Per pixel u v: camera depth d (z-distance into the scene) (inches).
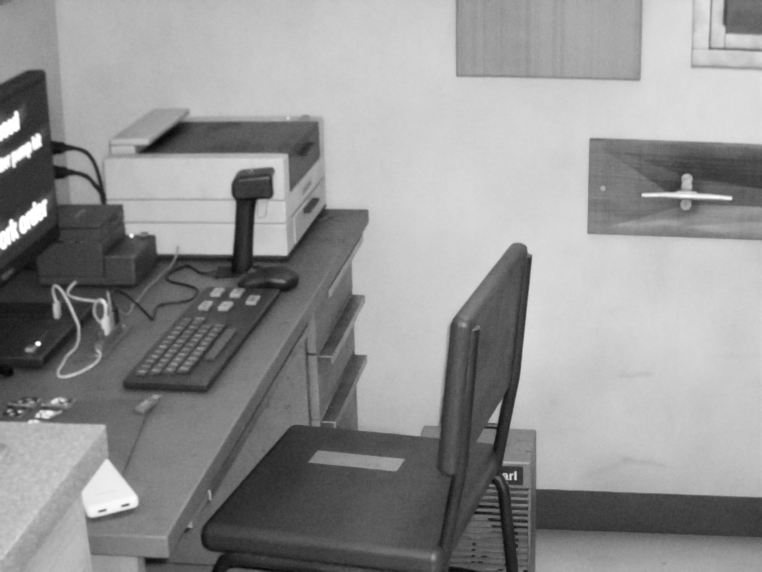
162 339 93.48
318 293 104.45
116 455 78.94
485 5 111.40
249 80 119.30
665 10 114.77
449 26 116.46
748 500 132.17
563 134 119.63
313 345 110.65
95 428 67.09
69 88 120.39
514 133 119.86
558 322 126.52
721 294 124.46
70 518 67.55
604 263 124.03
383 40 117.27
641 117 118.59
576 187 121.44
